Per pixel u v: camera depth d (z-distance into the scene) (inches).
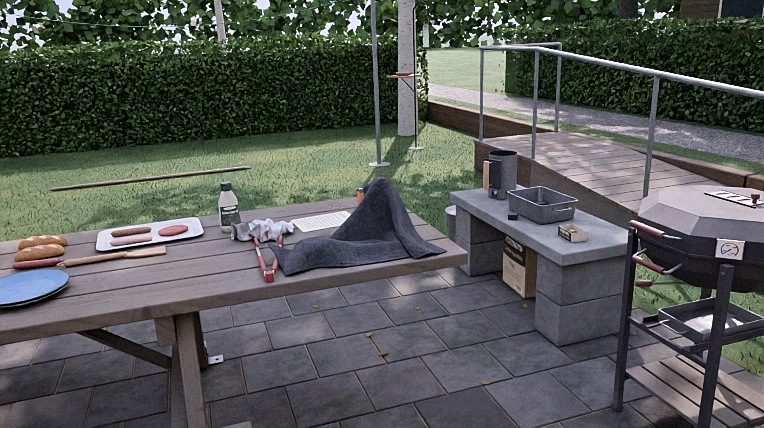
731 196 72.11
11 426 86.05
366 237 69.34
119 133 314.89
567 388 89.88
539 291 104.53
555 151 203.72
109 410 88.90
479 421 82.94
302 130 346.08
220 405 88.97
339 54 340.59
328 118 351.93
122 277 63.42
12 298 57.92
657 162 189.01
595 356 98.06
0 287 60.55
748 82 227.82
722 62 237.59
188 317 60.46
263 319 115.80
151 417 86.79
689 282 69.23
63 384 96.26
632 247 76.36
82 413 88.42
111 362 102.34
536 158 194.02
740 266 63.52
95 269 66.03
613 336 104.12
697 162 179.45
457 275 132.88
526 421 82.55
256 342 107.05
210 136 329.74
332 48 339.57
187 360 59.56
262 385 93.74
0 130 295.94
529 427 81.29
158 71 314.76
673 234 66.76
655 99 140.25
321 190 210.23
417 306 118.59
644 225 67.77
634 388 89.08
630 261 76.98
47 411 89.25
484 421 82.90
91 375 98.56
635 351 99.00
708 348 66.59
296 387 92.76
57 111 300.48
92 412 88.58
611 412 83.79
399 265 64.12
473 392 89.64
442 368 96.38
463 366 96.71
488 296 121.81
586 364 95.90
